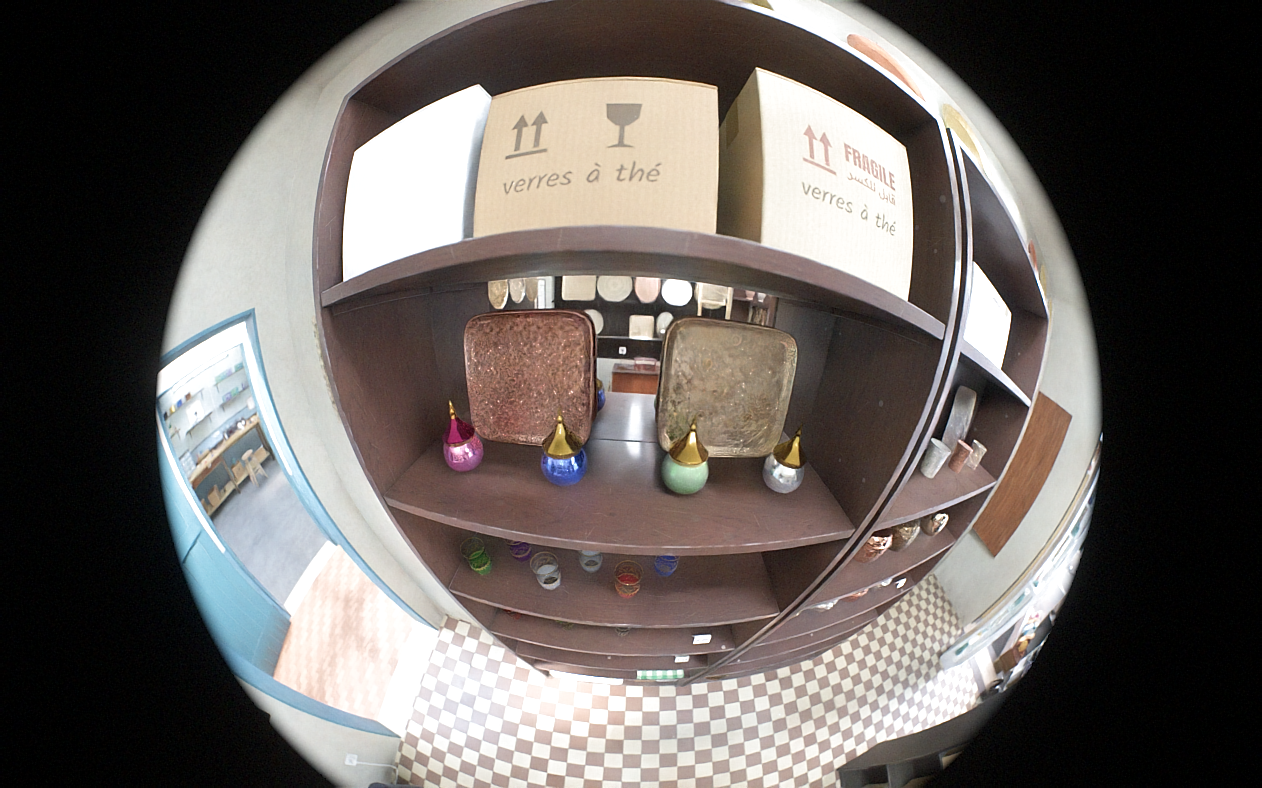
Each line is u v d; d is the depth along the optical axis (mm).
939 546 444
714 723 797
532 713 822
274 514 1138
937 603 936
